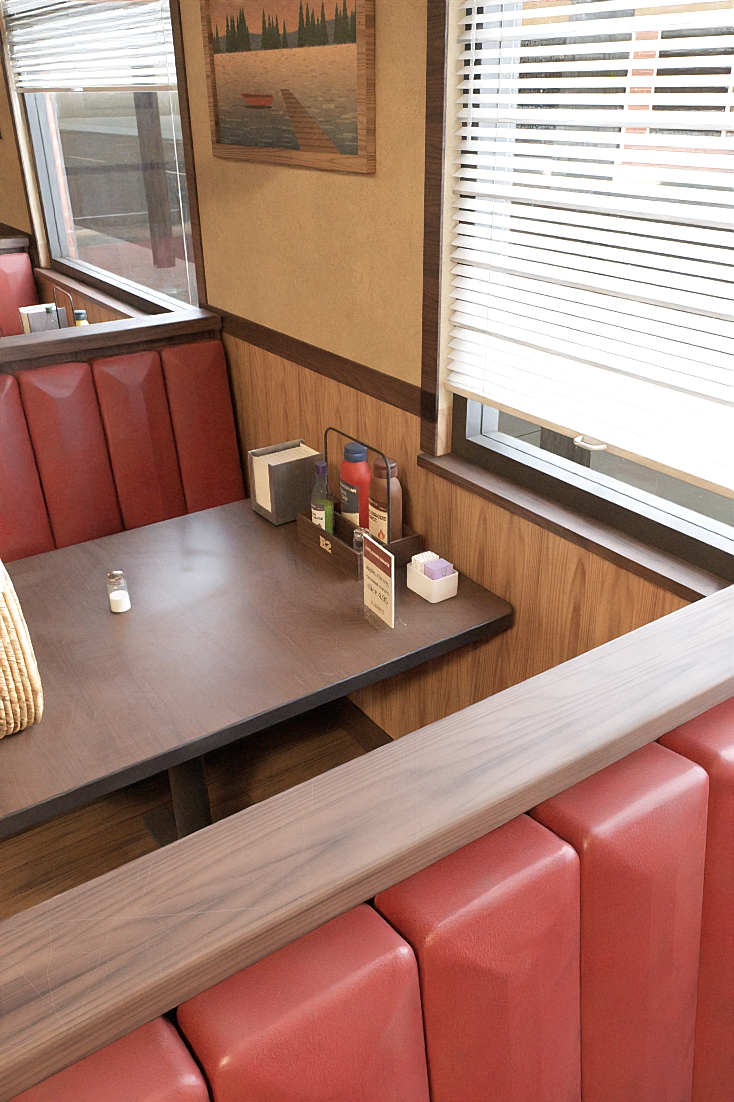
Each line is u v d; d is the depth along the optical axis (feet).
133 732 4.482
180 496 8.122
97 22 8.753
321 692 4.795
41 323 10.899
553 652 5.538
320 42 5.731
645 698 2.955
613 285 4.444
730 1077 3.534
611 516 4.975
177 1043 2.132
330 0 5.531
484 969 2.449
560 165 4.530
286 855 2.369
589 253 4.496
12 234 13.195
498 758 2.701
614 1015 2.934
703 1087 3.505
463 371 5.565
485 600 5.590
